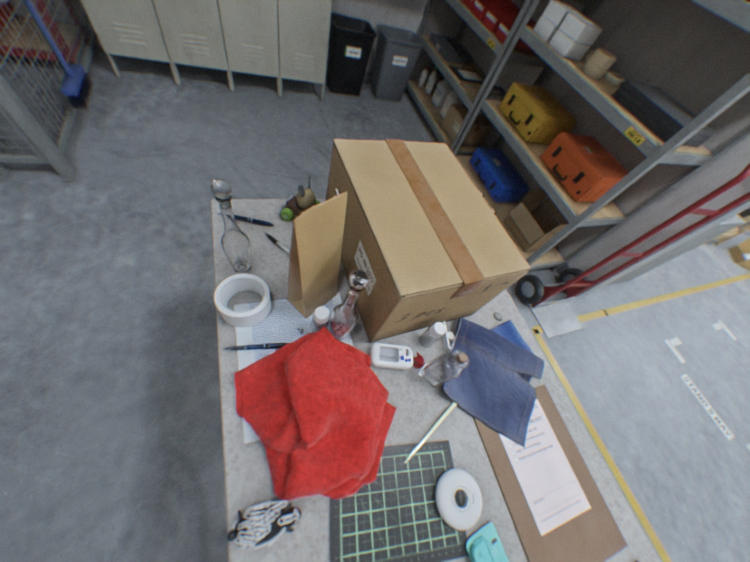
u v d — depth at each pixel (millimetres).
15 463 938
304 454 455
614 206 1726
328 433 482
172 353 1219
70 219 1397
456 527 476
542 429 621
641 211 1653
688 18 1382
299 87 2547
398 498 487
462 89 2230
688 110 1424
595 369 1791
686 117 1271
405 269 467
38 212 1374
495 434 588
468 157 2468
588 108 1835
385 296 494
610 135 1744
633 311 2183
